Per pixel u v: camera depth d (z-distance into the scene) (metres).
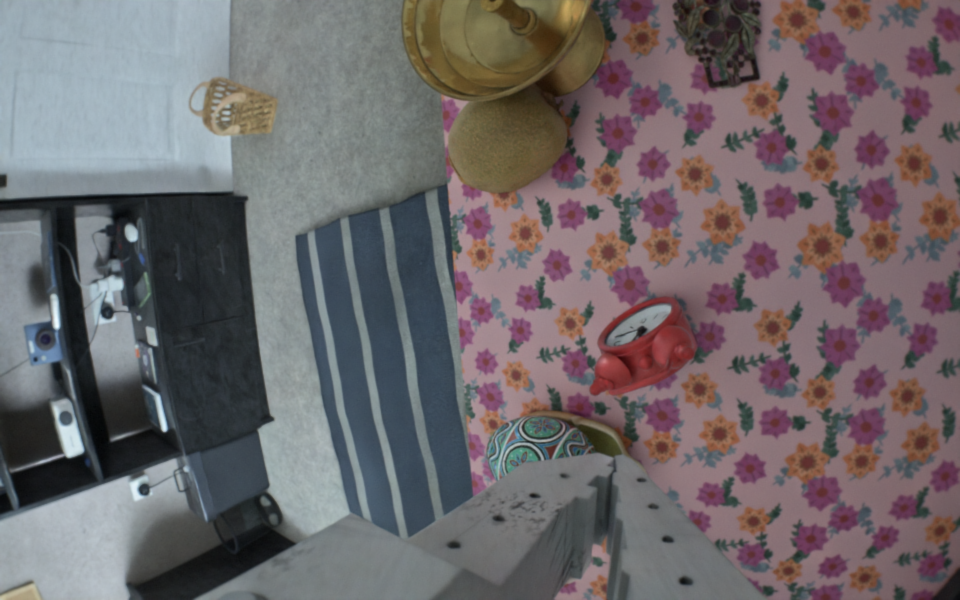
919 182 0.133
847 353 0.158
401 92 1.186
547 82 0.206
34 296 1.229
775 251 0.171
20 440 1.148
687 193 0.188
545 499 0.073
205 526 1.778
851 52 0.140
